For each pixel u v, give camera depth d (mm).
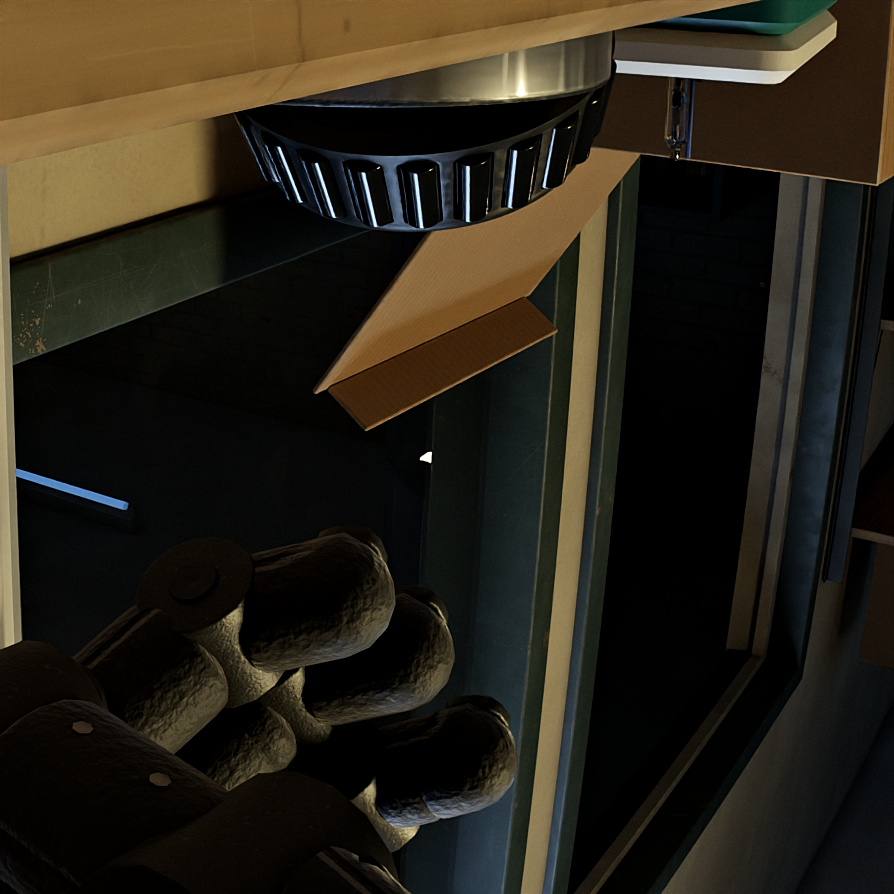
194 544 188
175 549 188
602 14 132
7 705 148
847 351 2111
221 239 778
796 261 2104
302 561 179
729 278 4448
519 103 255
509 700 1275
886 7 521
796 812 2627
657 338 4655
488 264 801
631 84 603
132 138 719
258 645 178
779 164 566
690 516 4711
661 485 4765
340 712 192
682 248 4526
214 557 184
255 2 87
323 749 199
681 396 4648
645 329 4676
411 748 197
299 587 176
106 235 714
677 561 4403
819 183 2042
